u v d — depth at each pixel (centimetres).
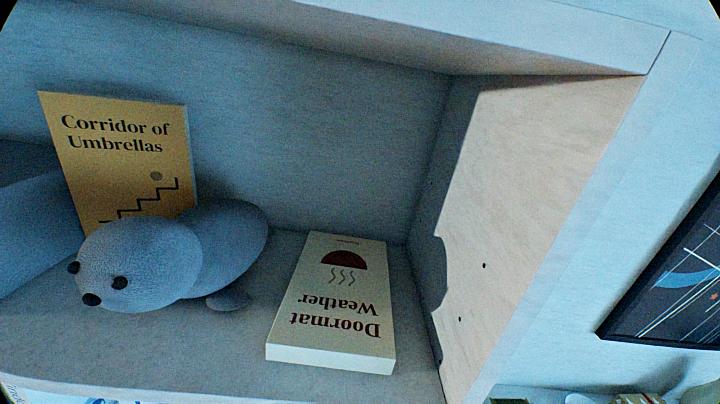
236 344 27.4
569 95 16.2
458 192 30.1
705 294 58.7
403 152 41.9
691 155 46.2
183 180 35.4
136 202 34.7
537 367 71.6
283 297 33.9
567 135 15.9
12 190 26.8
